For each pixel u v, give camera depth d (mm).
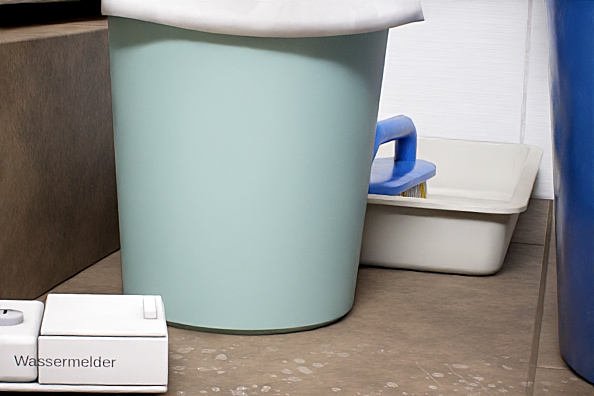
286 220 659
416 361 639
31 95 694
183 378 597
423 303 751
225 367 617
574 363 620
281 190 654
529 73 1105
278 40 633
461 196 1095
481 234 809
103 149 813
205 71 637
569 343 624
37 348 553
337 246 683
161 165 660
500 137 1119
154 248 674
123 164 686
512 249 908
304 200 660
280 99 641
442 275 822
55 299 601
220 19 623
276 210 656
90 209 798
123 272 711
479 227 808
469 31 1111
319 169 661
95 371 556
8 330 557
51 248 739
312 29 627
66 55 739
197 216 657
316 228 669
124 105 674
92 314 579
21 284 700
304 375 610
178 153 653
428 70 1124
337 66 652
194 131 647
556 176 627
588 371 605
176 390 580
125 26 662
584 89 577
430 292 778
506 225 810
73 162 763
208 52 635
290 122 646
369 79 675
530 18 1098
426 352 654
